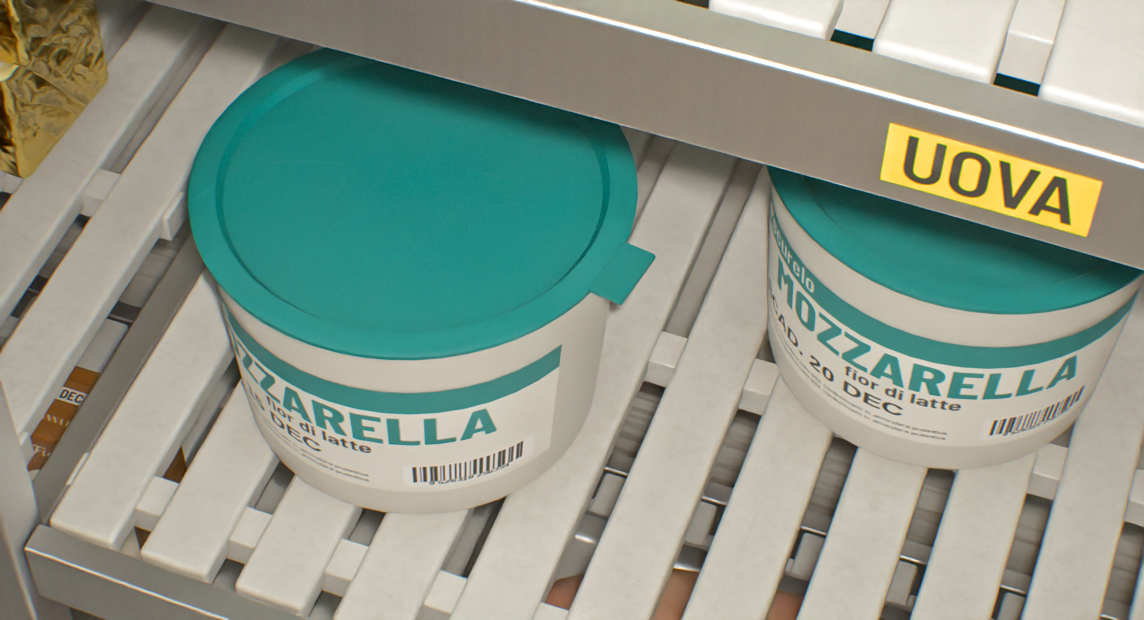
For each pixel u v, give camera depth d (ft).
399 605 3.048
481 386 2.898
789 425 3.273
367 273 2.892
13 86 3.415
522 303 2.863
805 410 3.293
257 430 3.244
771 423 3.275
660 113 1.979
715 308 3.422
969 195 1.915
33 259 3.464
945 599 3.073
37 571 3.129
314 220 2.952
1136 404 3.313
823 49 1.900
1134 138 1.838
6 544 3.060
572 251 2.925
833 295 3.013
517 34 1.968
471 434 2.985
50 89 3.535
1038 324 2.918
